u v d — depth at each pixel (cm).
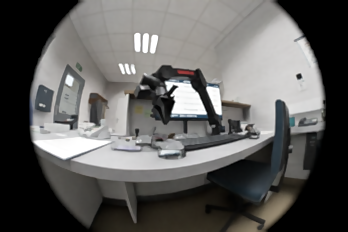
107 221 25.4
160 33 153.2
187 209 57.4
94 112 221.6
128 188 46.8
